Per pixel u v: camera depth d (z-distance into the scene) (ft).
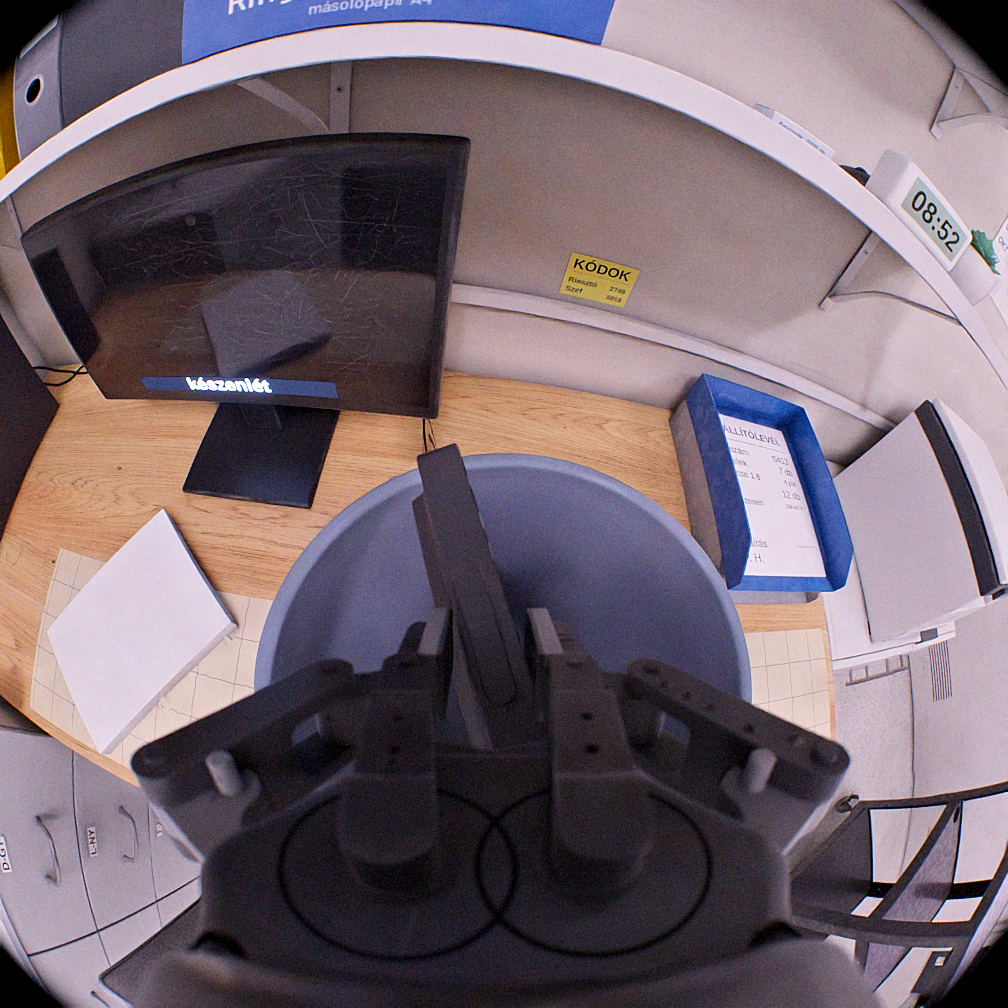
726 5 0.411
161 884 1.440
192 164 0.598
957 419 1.509
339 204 0.803
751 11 0.390
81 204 0.533
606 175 1.224
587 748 0.192
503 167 1.232
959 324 0.736
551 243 1.540
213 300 1.019
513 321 1.945
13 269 0.941
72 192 0.791
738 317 1.745
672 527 0.899
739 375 2.099
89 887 0.701
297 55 0.298
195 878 1.946
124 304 0.940
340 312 1.123
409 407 1.528
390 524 0.896
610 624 1.227
